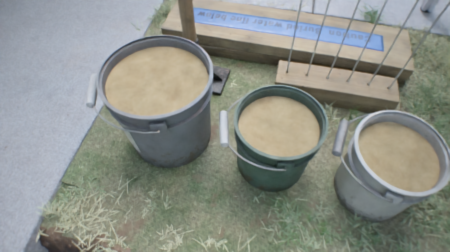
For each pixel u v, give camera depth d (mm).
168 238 672
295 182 724
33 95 896
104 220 687
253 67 960
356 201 646
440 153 586
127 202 720
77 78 930
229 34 933
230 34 933
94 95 639
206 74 660
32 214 691
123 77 661
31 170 756
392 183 564
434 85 867
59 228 689
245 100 656
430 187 557
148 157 736
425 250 641
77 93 895
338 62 887
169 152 697
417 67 948
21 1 1186
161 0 1147
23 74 948
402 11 1090
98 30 1057
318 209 701
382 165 586
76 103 874
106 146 803
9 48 1023
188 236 673
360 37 914
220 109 870
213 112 864
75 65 962
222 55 979
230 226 683
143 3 1139
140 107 611
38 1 1179
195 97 620
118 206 716
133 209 711
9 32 1074
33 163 767
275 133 635
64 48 1010
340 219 687
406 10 1094
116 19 1089
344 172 657
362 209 650
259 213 698
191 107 584
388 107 815
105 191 737
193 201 718
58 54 994
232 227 682
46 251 731
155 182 747
